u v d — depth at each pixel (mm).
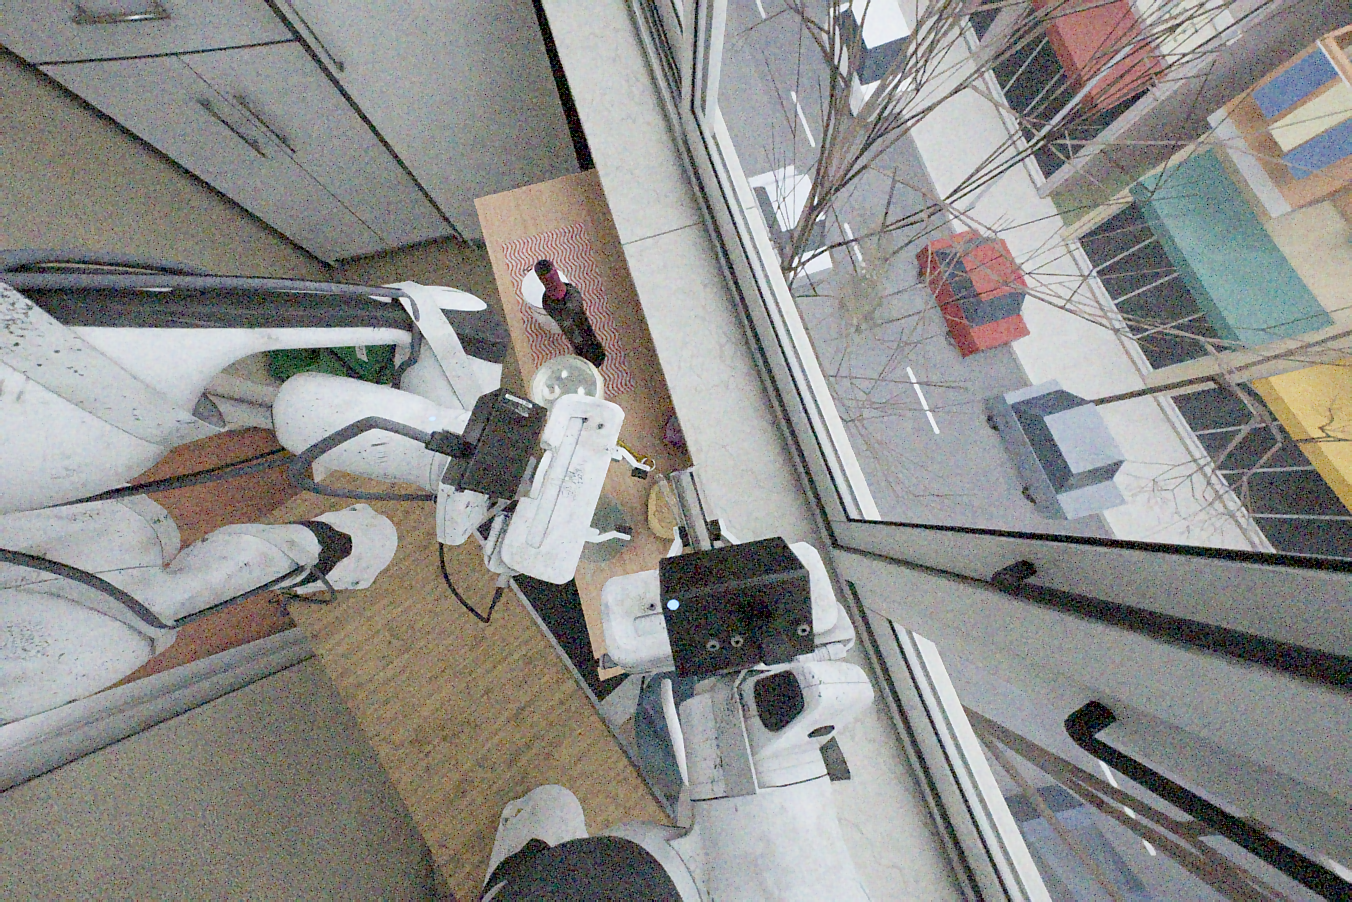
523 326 769
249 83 1068
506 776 668
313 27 956
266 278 233
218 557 494
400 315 285
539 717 683
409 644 704
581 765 670
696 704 214
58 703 379
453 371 325
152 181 1146
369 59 1024
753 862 167
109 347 201
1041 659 247
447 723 682
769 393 579
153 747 810
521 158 1347
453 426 289
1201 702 178
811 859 166
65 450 203
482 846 653
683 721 222
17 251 195
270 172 1260
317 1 924
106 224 1013
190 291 220
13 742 830
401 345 304
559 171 1431
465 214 1488
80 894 716
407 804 663
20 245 875
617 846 134
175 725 841
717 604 139
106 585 382
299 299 248
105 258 222
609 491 712
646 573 294
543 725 680
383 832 1179
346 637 707
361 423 171
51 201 944
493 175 1376
